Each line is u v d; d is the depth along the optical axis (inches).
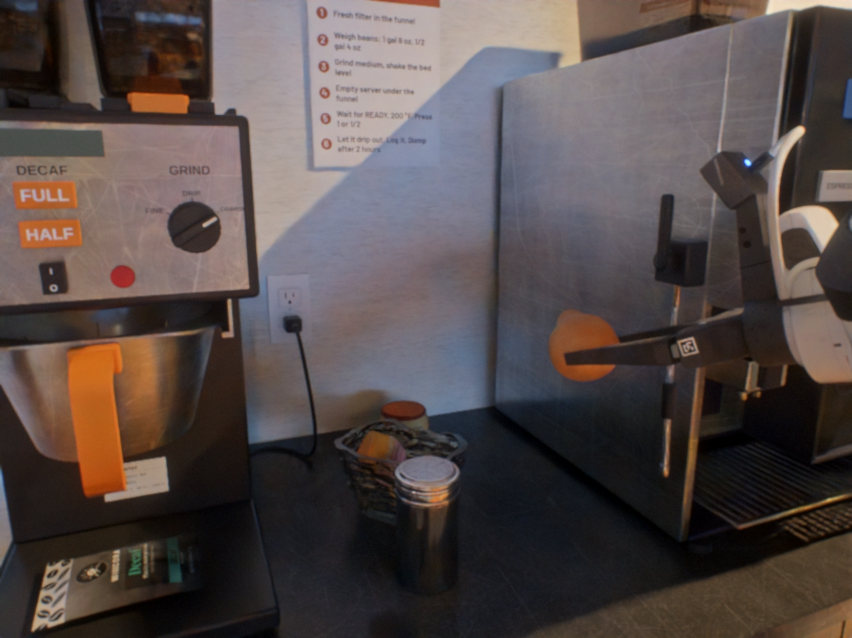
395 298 43.34
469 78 42.05
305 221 39.86
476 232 44.66
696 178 26.78
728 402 35.13
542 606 26.07
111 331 27.25
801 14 21.84
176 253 20.06
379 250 42.16
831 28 21.64
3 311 18.62
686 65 26.76
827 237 17.29
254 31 36.44
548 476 37.09
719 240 25.92
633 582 27.58
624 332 32.02
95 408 18.70
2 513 36.67
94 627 23.13
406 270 43.22
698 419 28.32
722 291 26.00
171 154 19.41
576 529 31.63
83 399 18.51
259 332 40.22
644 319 30.55
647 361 19.77
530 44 43.23
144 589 24.18
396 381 44.71
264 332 40.35
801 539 30.78
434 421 45.17
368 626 24.90
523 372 42.02
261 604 24.35
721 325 18.63
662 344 19.18
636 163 30.14
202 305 26.36
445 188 43.05
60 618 22.91
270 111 37.69
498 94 43.10
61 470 28.21
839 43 21.92
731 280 25.53
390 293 43.12
